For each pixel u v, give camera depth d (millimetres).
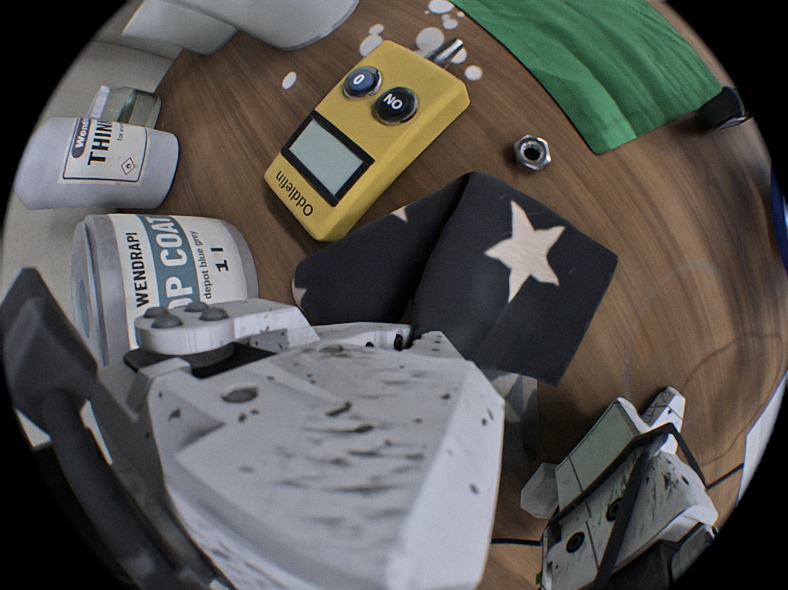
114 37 307
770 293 70
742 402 85
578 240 121
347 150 136
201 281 151
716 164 85
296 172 148
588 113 115
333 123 138
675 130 95
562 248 125
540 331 138
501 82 130
